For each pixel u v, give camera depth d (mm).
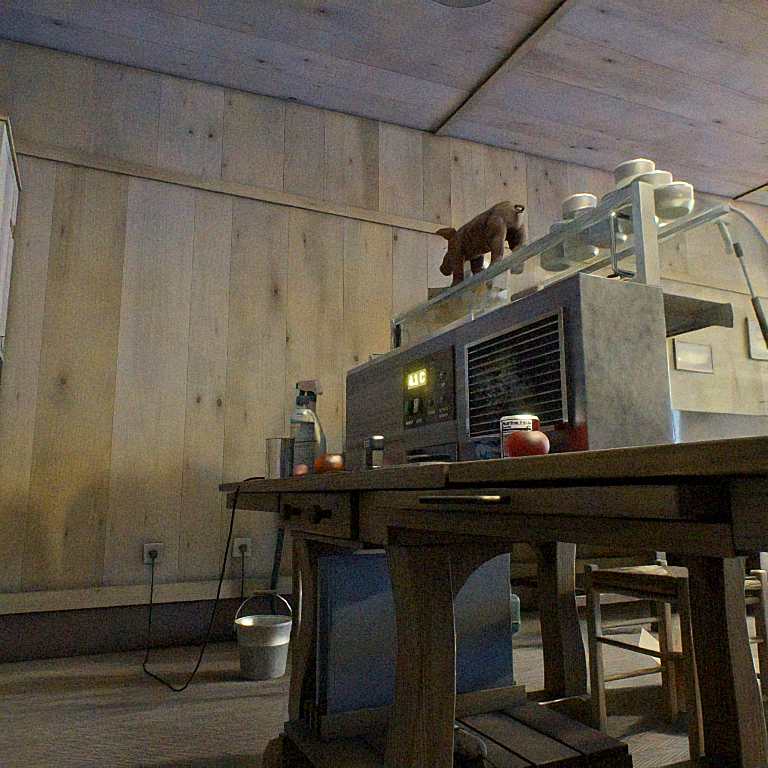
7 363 2840
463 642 1576
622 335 1125
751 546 493
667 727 1891
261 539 3203
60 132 3081
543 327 1169
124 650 2842
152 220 3206
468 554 1184
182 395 3142
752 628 3274
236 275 3350
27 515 2787
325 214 3627
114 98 3215
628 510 552
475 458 1356
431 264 3884
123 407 3019
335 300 3574
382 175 3828
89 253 3056
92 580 2857
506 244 4134
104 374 3005
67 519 2850
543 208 4343
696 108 3904
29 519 2788
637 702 2119
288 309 3446
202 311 3246
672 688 1933
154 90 3309
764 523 485
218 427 3194
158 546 2961
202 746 1762
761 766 1405
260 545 3196
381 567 1513
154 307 3147
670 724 1916
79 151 3105
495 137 4128
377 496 1018
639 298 1157
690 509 512
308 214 3581
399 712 1112
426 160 3984
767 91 3761
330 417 3457
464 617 1588
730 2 3024
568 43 3258
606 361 1100
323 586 1523
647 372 1138
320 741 1380
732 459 471
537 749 1331
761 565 3625
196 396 3171
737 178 4882
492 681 1595
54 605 2732
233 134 3460
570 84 3605
